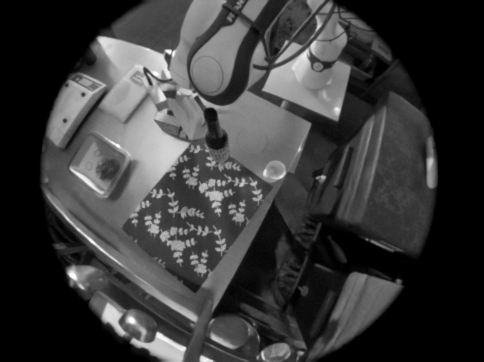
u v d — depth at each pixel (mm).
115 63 591
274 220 1262
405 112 457
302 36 1250
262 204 492
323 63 586
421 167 421
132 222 472
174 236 468
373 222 388
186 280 444
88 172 497
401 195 403
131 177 501
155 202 486
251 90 1484
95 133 497
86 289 210
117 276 490
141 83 555
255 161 518
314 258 837
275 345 863
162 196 490
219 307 921
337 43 501
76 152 483
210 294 440
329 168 804
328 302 507
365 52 1365
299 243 1136
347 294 454
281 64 214
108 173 483
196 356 232
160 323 419
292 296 798
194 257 458
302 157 1366
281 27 1265
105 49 610
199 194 493
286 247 1224
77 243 471
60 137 483
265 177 502
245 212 485
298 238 1239
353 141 650
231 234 472
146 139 526
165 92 356
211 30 200
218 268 455
